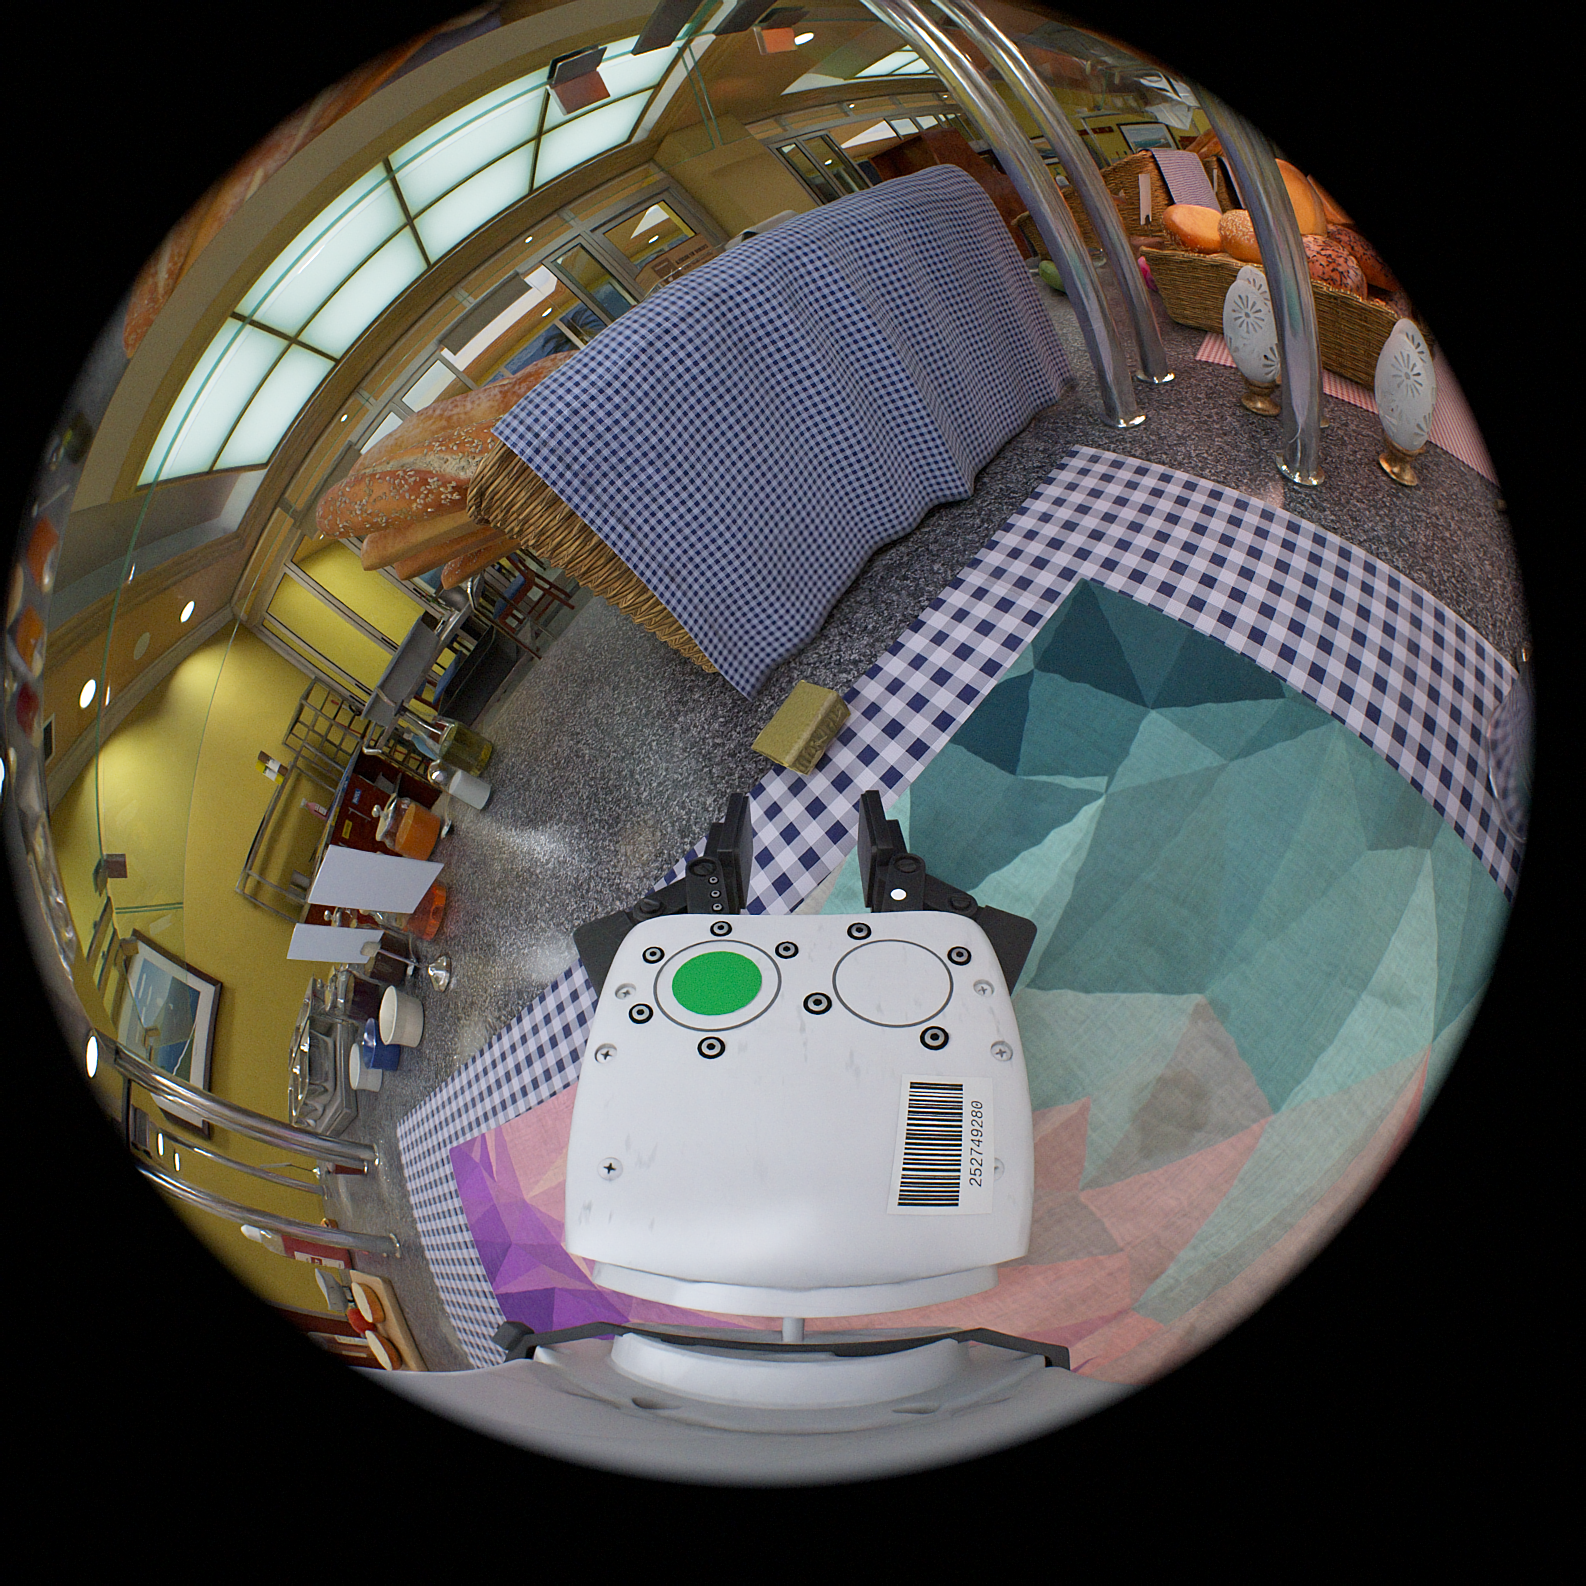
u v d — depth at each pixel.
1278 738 0.125
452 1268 0.166
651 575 0.262
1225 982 0.101
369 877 0.267
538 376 0.251
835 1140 0.061
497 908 0.410
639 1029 0.088
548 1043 0.279
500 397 0.248
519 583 3.316
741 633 0.312
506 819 0.489
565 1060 0.262
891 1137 0.060
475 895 0.452
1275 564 0.149
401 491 0.214
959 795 0.218
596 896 0.333
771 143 2.312
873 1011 0.089
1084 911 0.155
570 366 0.191
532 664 3.550
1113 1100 0.105
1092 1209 0.078
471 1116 0.277
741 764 0.317
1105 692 0.194
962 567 0.292
